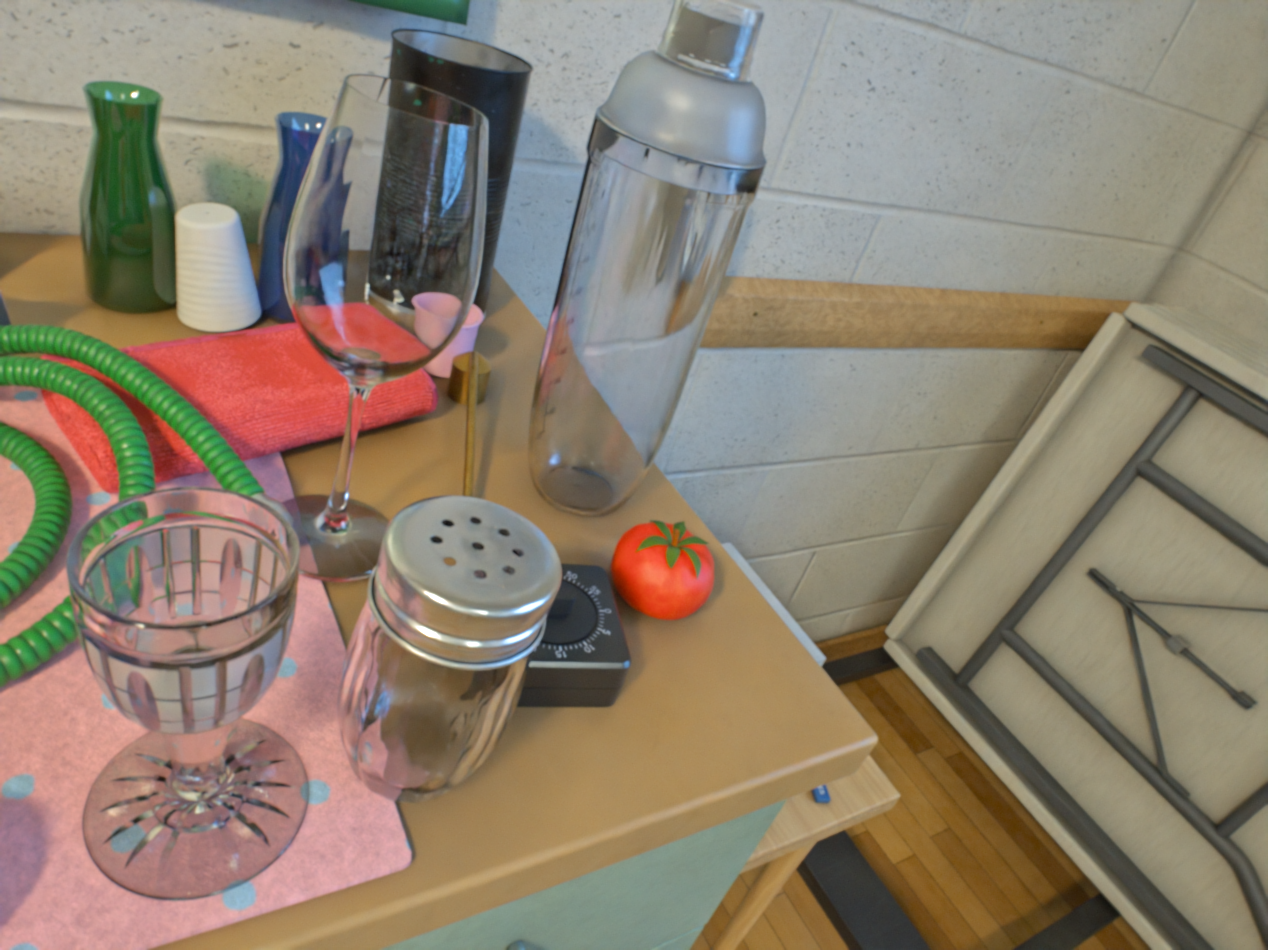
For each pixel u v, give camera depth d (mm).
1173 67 1131
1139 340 1282
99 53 580
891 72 915
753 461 1234
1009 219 1167
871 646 1817
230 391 471
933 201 1073
